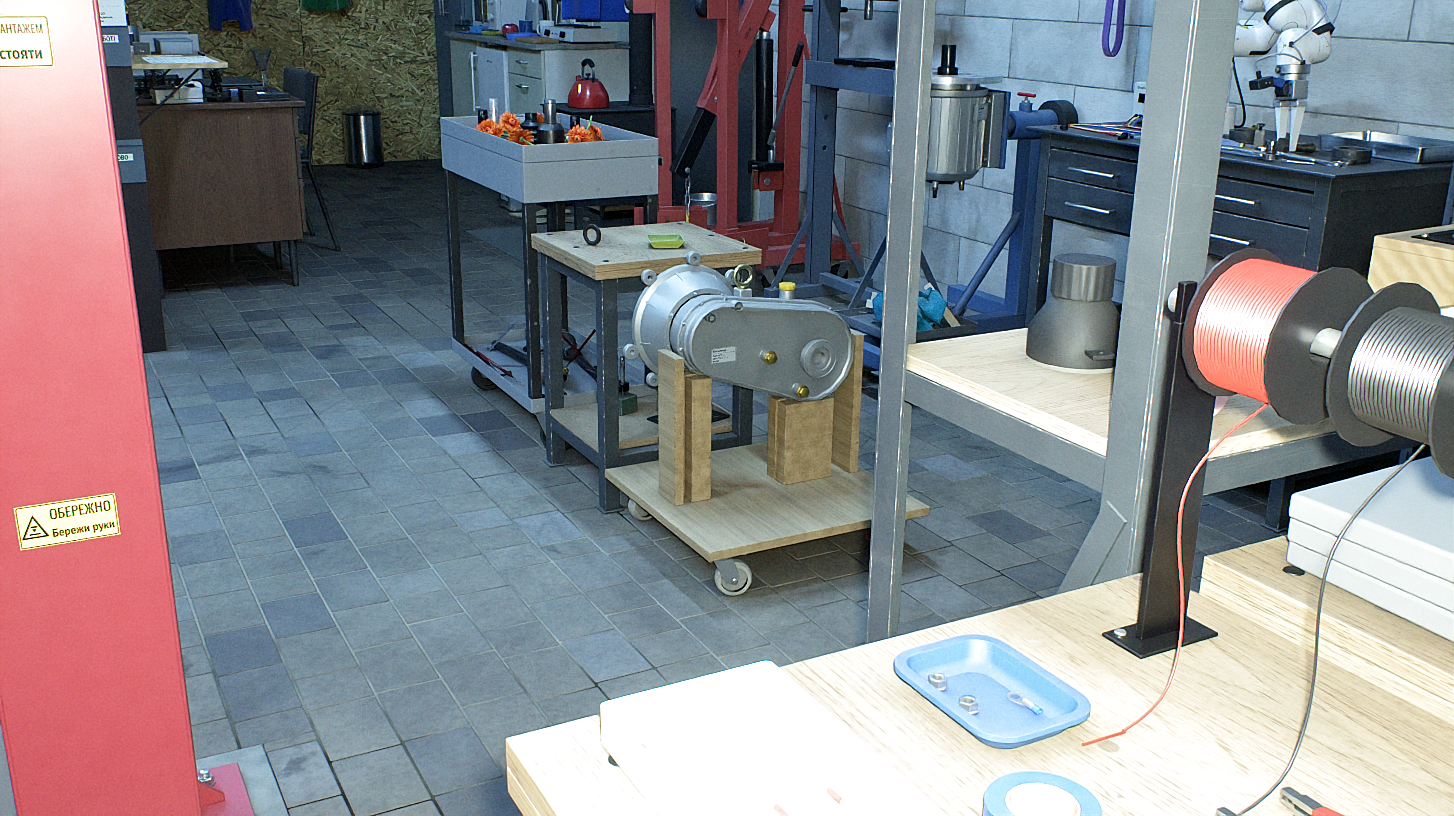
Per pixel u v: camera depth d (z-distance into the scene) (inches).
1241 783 28.43
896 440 50.88
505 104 299.07
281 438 147.31
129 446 63.87
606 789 27.89
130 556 65.35
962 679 32.30
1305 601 36.80
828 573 116.24
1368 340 26.84
